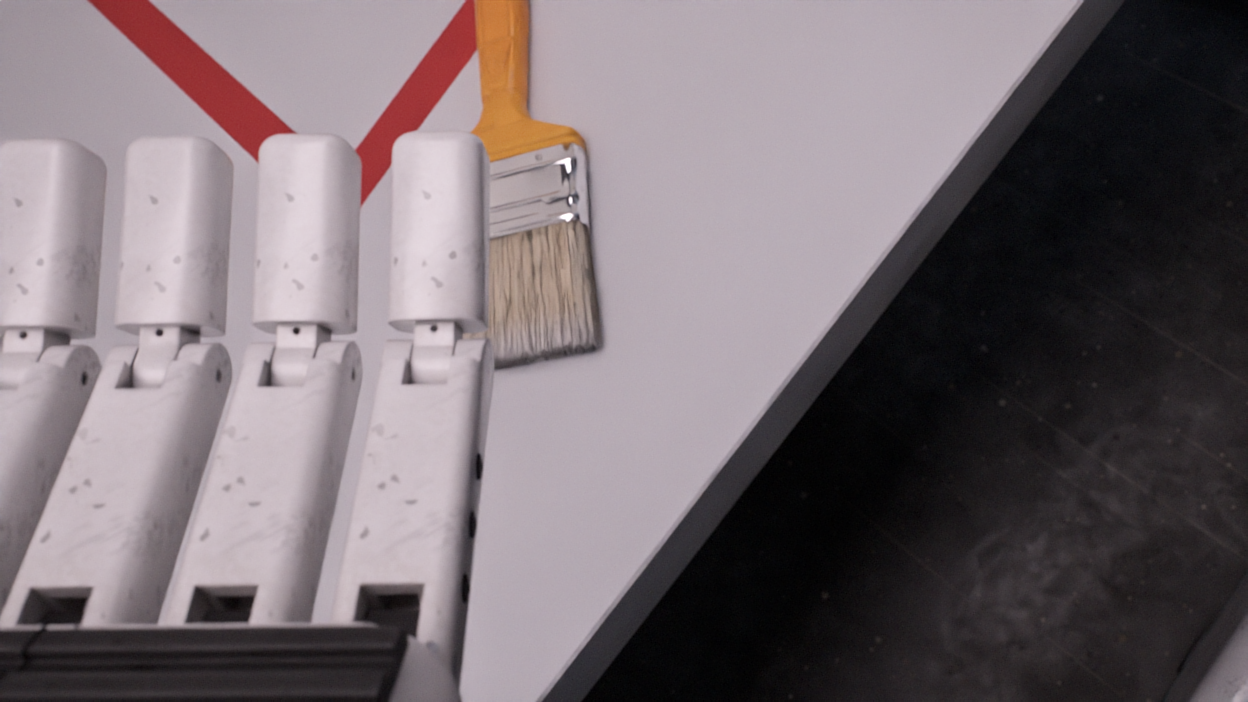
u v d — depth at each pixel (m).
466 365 0.147
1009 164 1.156
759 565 1.151
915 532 1.097
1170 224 1.077
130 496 0.134
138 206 0.153
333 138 0.155
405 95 0.516
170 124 0.575
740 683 1.127
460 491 0.135
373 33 0.534
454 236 0.151
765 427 0.419
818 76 0.434
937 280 1.154
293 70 0.550
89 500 0.134
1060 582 1.034
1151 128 1.108
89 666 0.103
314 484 0.137
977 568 1.066
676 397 0.422
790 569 1.137
